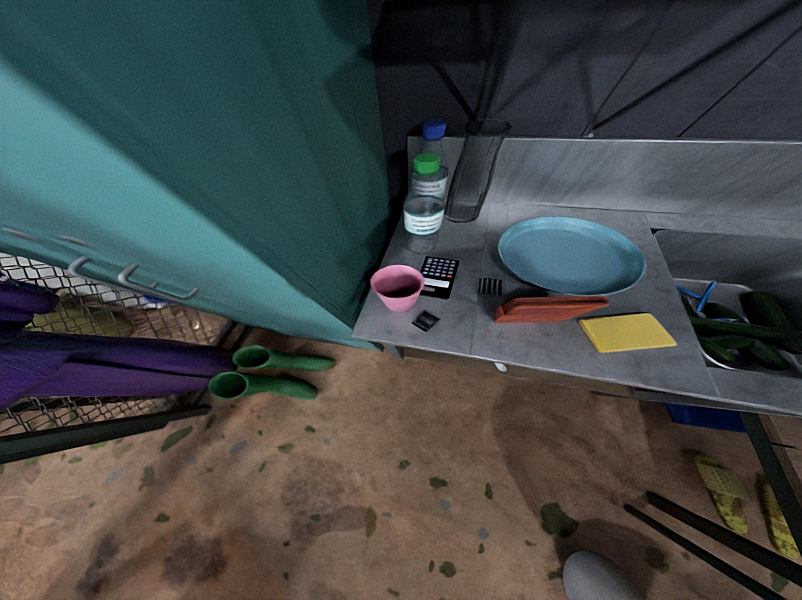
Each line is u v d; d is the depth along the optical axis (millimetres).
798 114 307
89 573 784
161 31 113
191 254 231
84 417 1065
